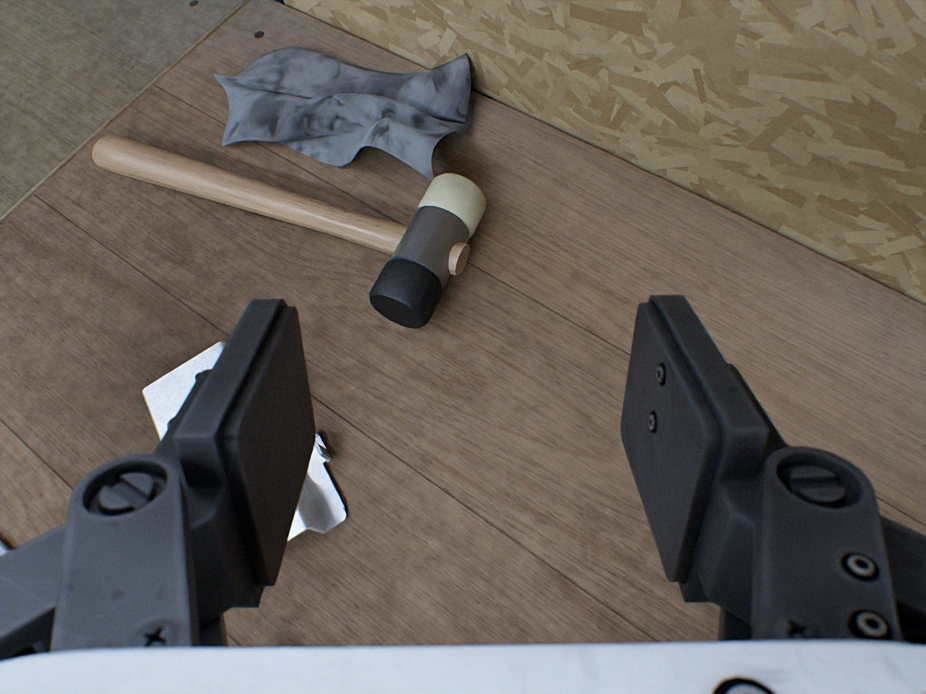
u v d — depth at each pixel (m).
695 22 0.349
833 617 0.061
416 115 0.464
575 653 0.051
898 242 0.379
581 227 0.442
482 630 0.343
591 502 0.366
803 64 0.330
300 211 0.440
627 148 0.458
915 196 0.348
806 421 0.373
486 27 0.448
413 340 0.418
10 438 0.416
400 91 0.487
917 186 0.343
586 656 0.050
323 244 0.456
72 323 0.448
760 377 0.387
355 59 0.530
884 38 0.295
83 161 0.511
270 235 0.463
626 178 0.456
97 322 0.446
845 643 0.051
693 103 0.392
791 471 0.081
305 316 0.433
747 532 0.079
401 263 0.396
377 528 0.371
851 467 0.078
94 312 0.450
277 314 0.110
